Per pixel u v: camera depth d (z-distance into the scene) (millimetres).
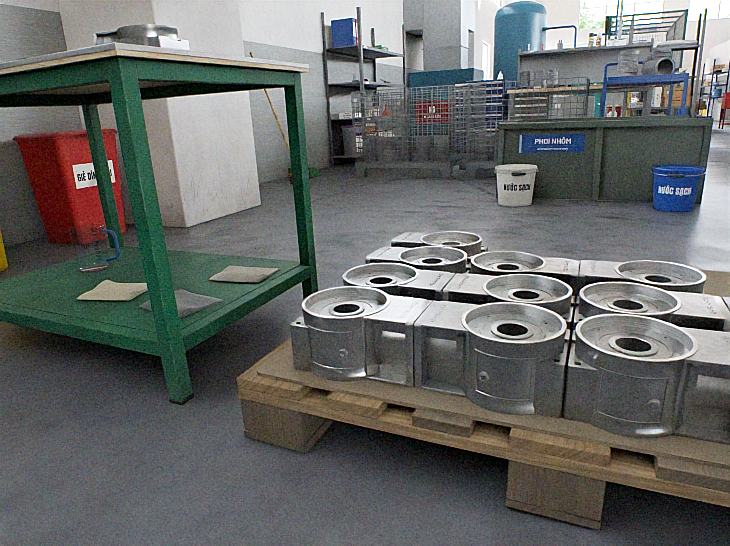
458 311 902
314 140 5954
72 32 3027
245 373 998
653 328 822
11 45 2791
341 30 5869
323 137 6141
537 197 3483
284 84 1419
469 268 1252
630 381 710
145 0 2730
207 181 3247
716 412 723
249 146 3607
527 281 1074
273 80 1370
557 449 740
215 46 3195
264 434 997
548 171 3400
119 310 1328
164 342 1115
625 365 707
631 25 6793
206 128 3193
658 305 925
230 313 1292
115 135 3135
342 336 907
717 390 705
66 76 995
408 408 891
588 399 761
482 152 4593
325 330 912
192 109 3067
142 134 989
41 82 1031
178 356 1134
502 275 1075
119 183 2980
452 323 853
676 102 6881
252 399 978
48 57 971
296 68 1433
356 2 6611
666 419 721
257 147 4970
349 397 895
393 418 864
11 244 2903
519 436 763
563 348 819
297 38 5430
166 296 1086
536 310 898
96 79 963
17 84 1065
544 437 757
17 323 1361
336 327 902
